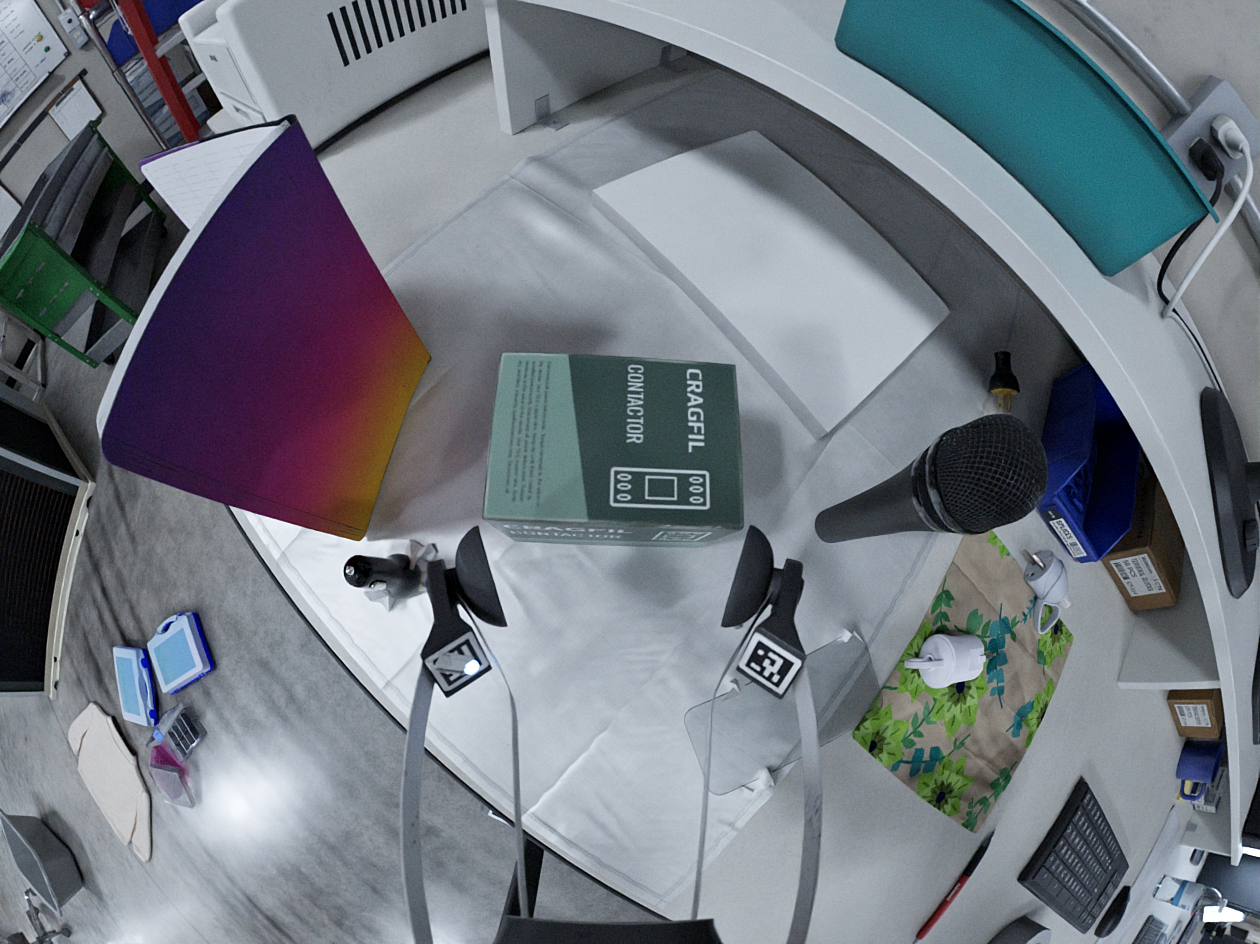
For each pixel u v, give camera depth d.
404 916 0.739
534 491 0.203
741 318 0.322
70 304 0.704
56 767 0.585
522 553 0.289
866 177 0.413
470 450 0.304
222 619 0.908
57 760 0.600
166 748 0.771
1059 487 0.279
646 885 0.234
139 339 0.091
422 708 0.122
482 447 0.305
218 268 0.114
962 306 0.373
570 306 0.338
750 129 0.418
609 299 0.341
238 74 0.261
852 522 0.252
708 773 0.104
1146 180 0.089
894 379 0.341
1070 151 0.124
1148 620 0.274
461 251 0.347
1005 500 0.135
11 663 0.482
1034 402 0.353
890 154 0.178
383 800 0.835
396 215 0.358
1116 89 0.065
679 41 0.196
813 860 0.081
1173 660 0.203
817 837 0.084
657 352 0.331
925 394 0.340
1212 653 0.146
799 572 0.151
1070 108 0.103
